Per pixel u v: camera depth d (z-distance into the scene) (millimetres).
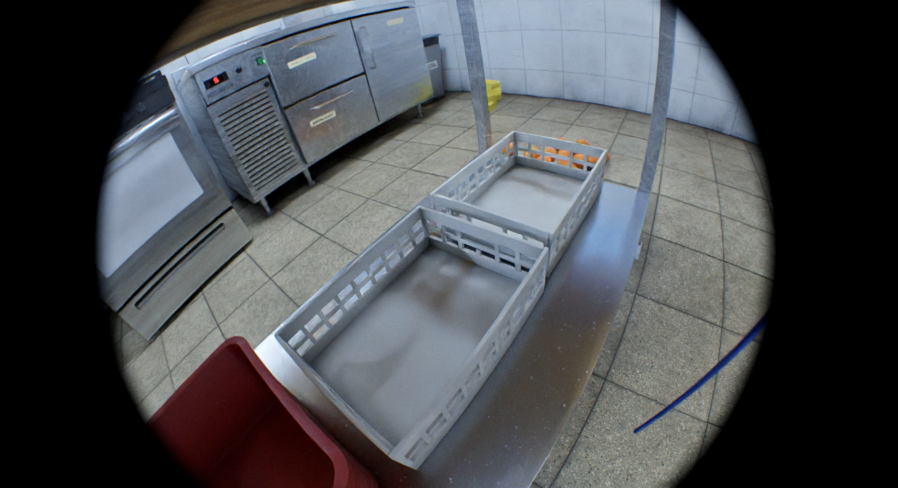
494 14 1943
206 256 1160
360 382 491
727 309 634
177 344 943
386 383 483
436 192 692
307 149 1501
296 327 488
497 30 2030
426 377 480
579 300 538
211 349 903
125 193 783
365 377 497
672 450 444
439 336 536
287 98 1303
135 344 976
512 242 533
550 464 511
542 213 735
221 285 1174
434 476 361
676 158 1251
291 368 540
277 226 1442
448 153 1653
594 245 632
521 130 1736
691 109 1475
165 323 1051
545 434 377
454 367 485
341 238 1244
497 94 2057
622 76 1679
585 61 1785
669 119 1622
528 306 512
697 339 609
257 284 1129
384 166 1685
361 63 1550
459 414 422
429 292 618
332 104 1517
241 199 1846
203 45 340
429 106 2448
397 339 547
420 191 1399
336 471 247
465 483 346
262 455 400
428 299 605
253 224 1524
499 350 461
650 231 934
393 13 1558
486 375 453
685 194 1037
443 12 2173
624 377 608
